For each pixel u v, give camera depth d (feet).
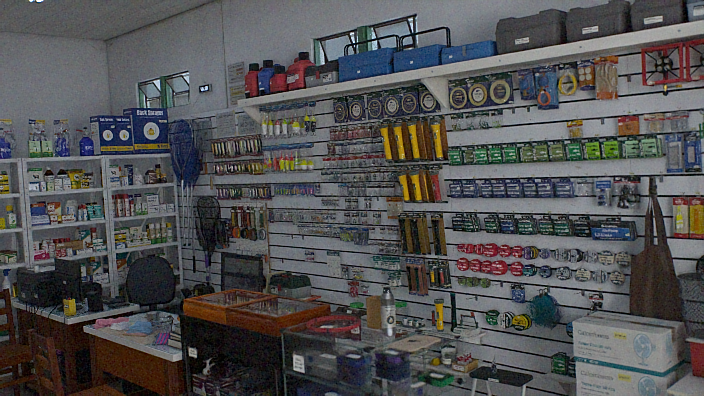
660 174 11.704
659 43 11.385
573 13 11.727
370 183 16.508
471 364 14.201
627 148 11.901
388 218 16.202
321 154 17.821
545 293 13.298
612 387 11.066
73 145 25.307
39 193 19.785
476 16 14.180
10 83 23.730
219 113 21.000
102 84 26.098
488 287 14.409
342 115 16.949
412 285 15.688
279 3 18.661
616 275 12.298
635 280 11.671
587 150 12.333
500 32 12.718
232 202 20.871
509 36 12.608
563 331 13.242
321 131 17.753
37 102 24.381
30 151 19.713
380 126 15.366
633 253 12.144
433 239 15.189
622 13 11.148
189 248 22.866
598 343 11.207
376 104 16.233
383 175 16.160
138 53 24.445
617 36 11.068
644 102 11.803
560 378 12.789
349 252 17.353
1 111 23.524
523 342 13.902
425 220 15.312
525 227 13.337
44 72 24.553
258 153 19.509
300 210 18.449
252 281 15.182
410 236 15.484
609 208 12.395
